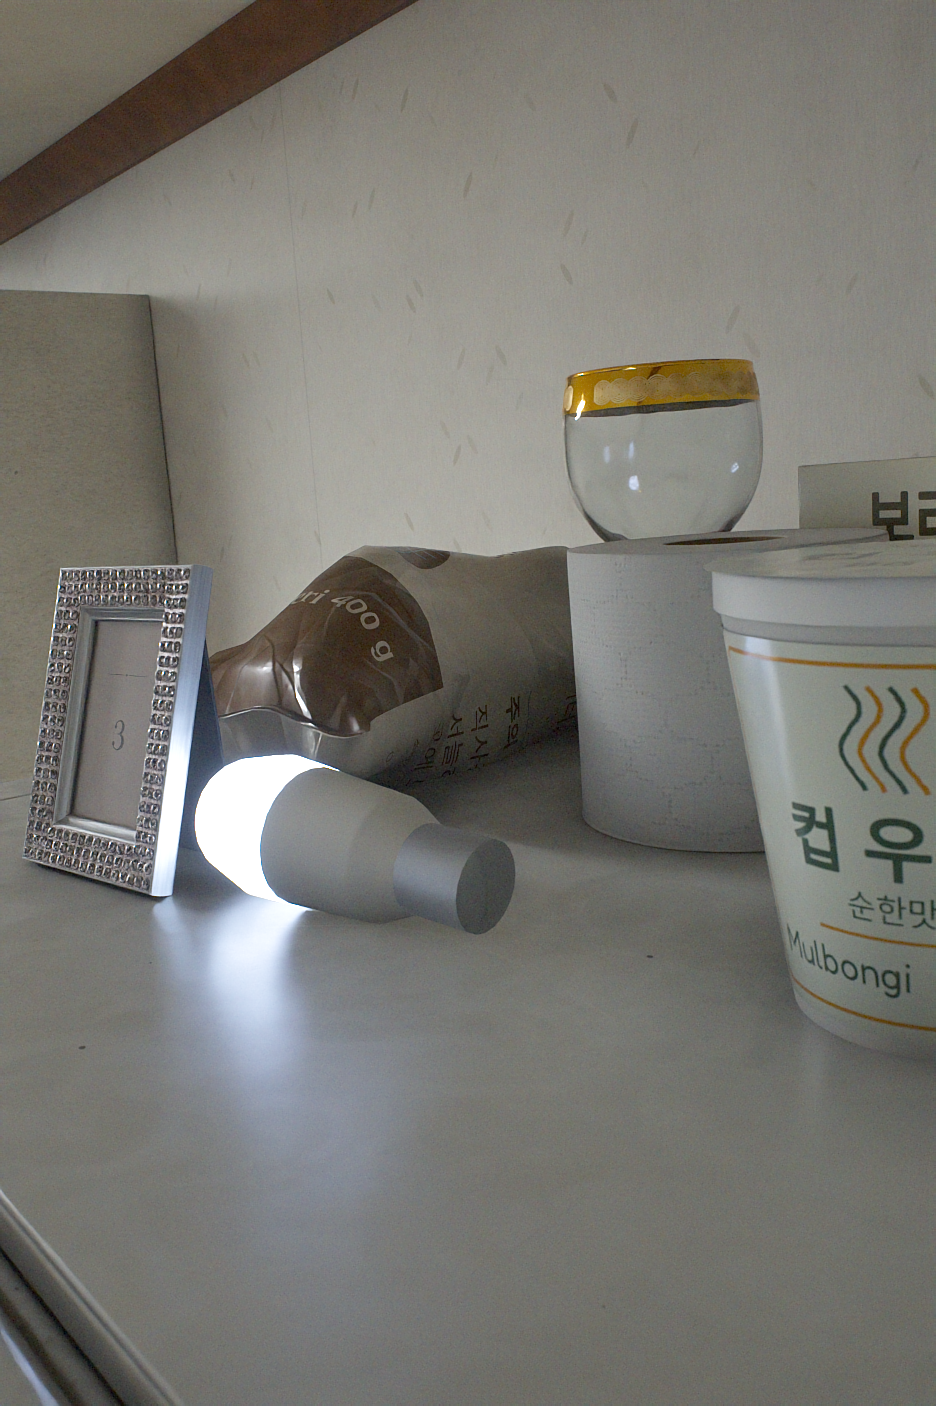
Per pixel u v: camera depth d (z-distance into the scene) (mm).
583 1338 178
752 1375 168
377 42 1076
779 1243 196
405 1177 224
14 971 340
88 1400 186
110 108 1378
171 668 398
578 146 915
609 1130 235
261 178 1253
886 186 732
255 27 1147
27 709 1432
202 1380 175
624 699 408
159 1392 176
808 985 271
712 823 398
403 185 1080
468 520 1086
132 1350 183
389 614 489
